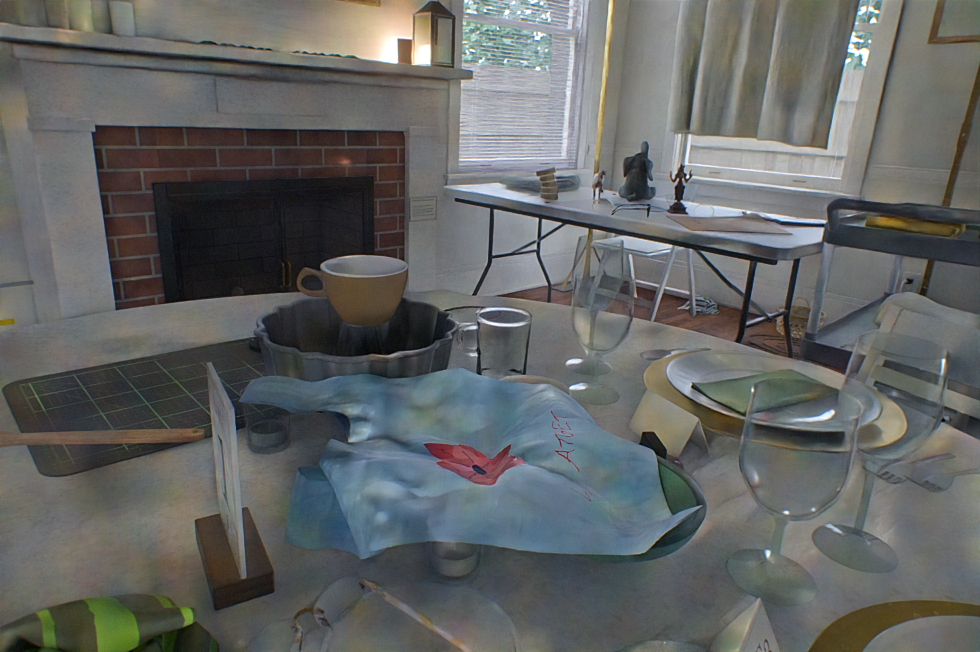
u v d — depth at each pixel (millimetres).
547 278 3905
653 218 2701
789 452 804
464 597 543
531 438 683
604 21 4327
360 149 2870
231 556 545
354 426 709
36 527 608
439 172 3753
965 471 766
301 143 2688
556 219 2985
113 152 2260
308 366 786
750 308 4160
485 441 725
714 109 3701
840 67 3234
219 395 509
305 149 2706
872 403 885
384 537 511
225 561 539
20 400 843
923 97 3328
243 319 1190
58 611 406
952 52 3215
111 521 620
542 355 1083
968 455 810
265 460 733
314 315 985
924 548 636
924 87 3318
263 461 731
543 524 526
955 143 3265
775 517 672
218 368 967
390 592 506
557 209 2897
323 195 3226
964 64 3190
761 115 3523
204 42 2273
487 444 721
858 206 1727
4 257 2520
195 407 844
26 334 1056
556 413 716
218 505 649
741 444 818
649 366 1004
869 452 814
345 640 495
